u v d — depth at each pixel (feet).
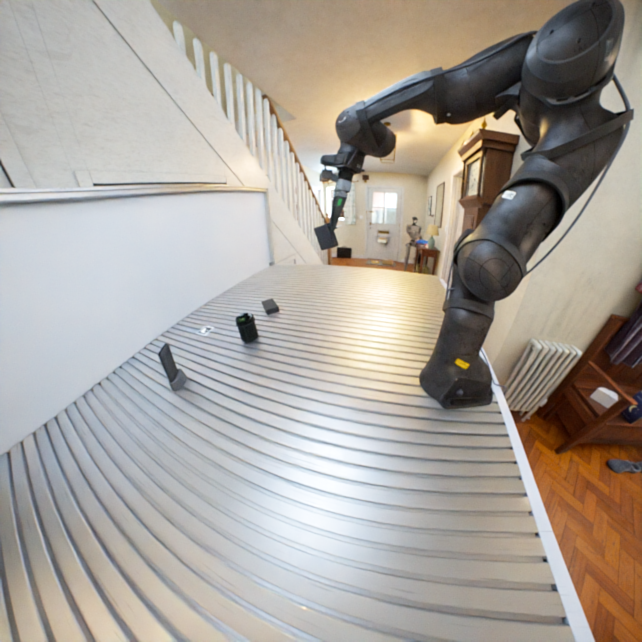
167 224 2.091
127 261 1.663
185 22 1.119
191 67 1.527
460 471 0.917
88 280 1.259
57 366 1.025
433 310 2.745
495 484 0.788
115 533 0.504
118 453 0.878
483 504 0.712
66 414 1.020
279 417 1.370
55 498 0.536
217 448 1.127
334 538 0.694
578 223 1.741
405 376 1.732
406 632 0.343
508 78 0.466
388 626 0.357
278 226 5.573
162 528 0.594
